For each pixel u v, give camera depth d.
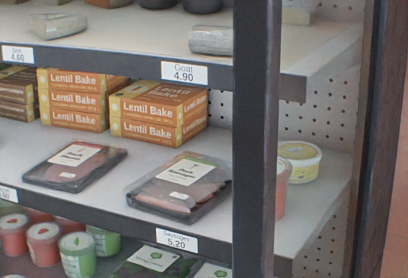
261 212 0.656
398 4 1.069
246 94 0.602
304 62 0.891
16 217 1.586
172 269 1.476
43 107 1.384
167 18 1.149
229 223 1.028
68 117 1.369
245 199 0.657
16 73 1.473
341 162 1.241
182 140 1.301
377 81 1.059
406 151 1.348
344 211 1.353
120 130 1.332
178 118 1.261
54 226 1.550
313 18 1.098
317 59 0.907
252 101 0.603
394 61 1.128
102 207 1.068
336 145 1.292
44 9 1.277
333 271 1.434
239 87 0.602
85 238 1.504
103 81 1.315
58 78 1.331
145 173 1.185
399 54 1.161
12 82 1.408
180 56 0.909
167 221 1.031
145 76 0.919
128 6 1.267
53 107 1.372
